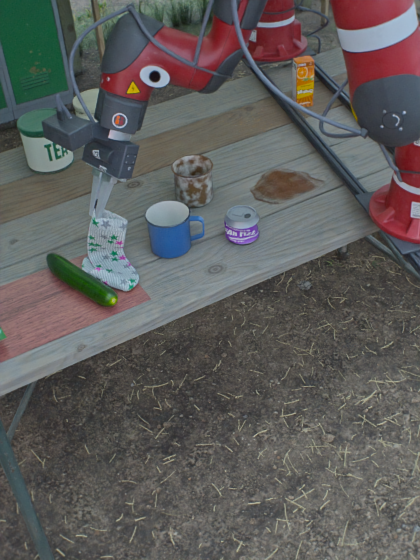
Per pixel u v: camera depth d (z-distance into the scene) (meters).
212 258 1.351
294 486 1.811
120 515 1.775
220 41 1.131
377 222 1.352
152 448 1.924
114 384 2.107
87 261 1.356
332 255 2.512
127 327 1.219
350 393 2.032
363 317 2.266
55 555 1.703
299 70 1.727
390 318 2.256
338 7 0.950
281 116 1.766
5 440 1.290
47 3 3.114
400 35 0.949
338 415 1.976
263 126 1.732
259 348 2.187
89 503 1.805
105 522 1.762
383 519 1.727
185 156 1.488
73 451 1.931
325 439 1.910
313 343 2.187
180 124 1.762
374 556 1.656
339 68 1.958
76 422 2.006
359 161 1.586
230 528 1.732
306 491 1.798
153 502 1.798
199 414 2.004
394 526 1.711
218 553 1.685
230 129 1.729
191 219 1.336
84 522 1.765
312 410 1.993
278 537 1.707
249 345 2.199
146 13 4.125
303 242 1.373
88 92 1.678
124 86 1.136
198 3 4.236
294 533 1.712
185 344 2.216
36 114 1.606
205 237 1.402
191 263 1.343
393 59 0.963
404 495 1.773
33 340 1.205
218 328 2.261
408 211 1.317
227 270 1.321
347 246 2.546
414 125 1.028
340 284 2.393
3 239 1.433
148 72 1.130
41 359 1.172
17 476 1.357
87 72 3.807
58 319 1.241
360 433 1.925
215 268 1.327
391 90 0.989
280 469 1.851
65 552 1.707
